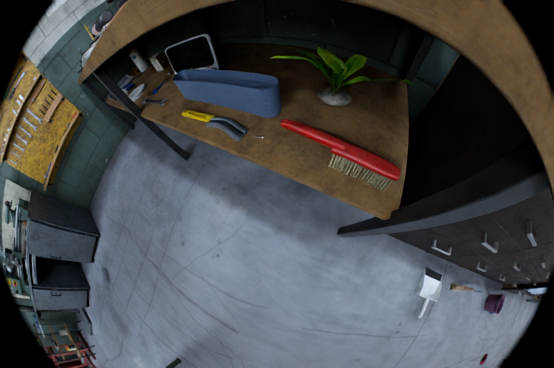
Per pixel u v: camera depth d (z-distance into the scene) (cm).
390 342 47.6
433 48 28.4
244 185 88.7
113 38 6.6
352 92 44.3
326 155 37.3
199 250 78.3
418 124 55.5
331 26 45.8
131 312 62.8
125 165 107.4
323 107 42.6
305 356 52.6
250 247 77.1
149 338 55.7
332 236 75.1
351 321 58.0
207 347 56.6
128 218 89.0
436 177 35.3
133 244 81.8
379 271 65.6
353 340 53.1
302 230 77.7
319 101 43.6
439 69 33.6
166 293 69.7
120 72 83.6
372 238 72.1
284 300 66.3
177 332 59.8
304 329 59.4
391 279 62.8
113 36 6.4
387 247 69.3
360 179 34.5
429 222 18.6
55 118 37.2
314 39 55.5
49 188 44.8
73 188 74.9
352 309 60.5
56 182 53.1
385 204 31.9
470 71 17.2
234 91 37.6
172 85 57.8
